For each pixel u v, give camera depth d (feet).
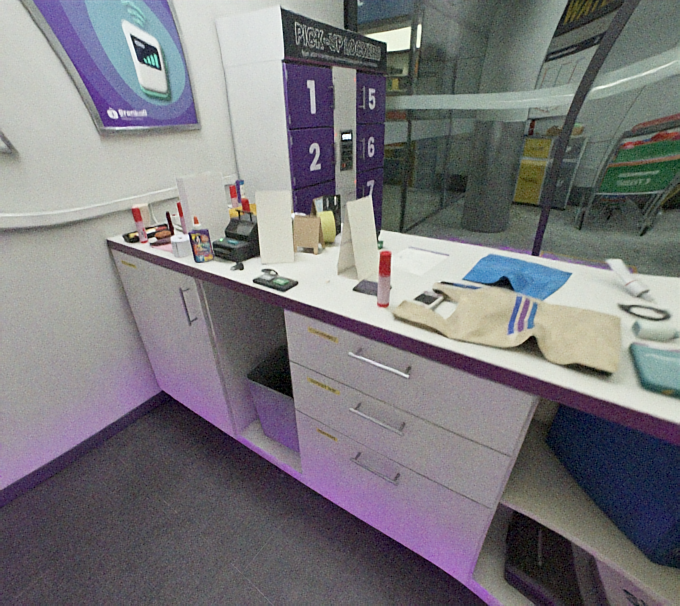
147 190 4.979
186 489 4.698
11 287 4.054
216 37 5.206
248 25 4.841
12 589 4.051
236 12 5.389
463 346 2.335
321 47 5.260
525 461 3.034
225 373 4.504
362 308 2.817
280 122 5.238
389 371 2.553
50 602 3.881
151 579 3.820
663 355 2.101
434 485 2.999
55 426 4.795
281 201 3.511
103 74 4.228
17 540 4.388
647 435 2.261
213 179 3.800
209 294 3.964
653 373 1.960
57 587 3.951
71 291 4.498
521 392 2.155
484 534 2.996
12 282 4.048
